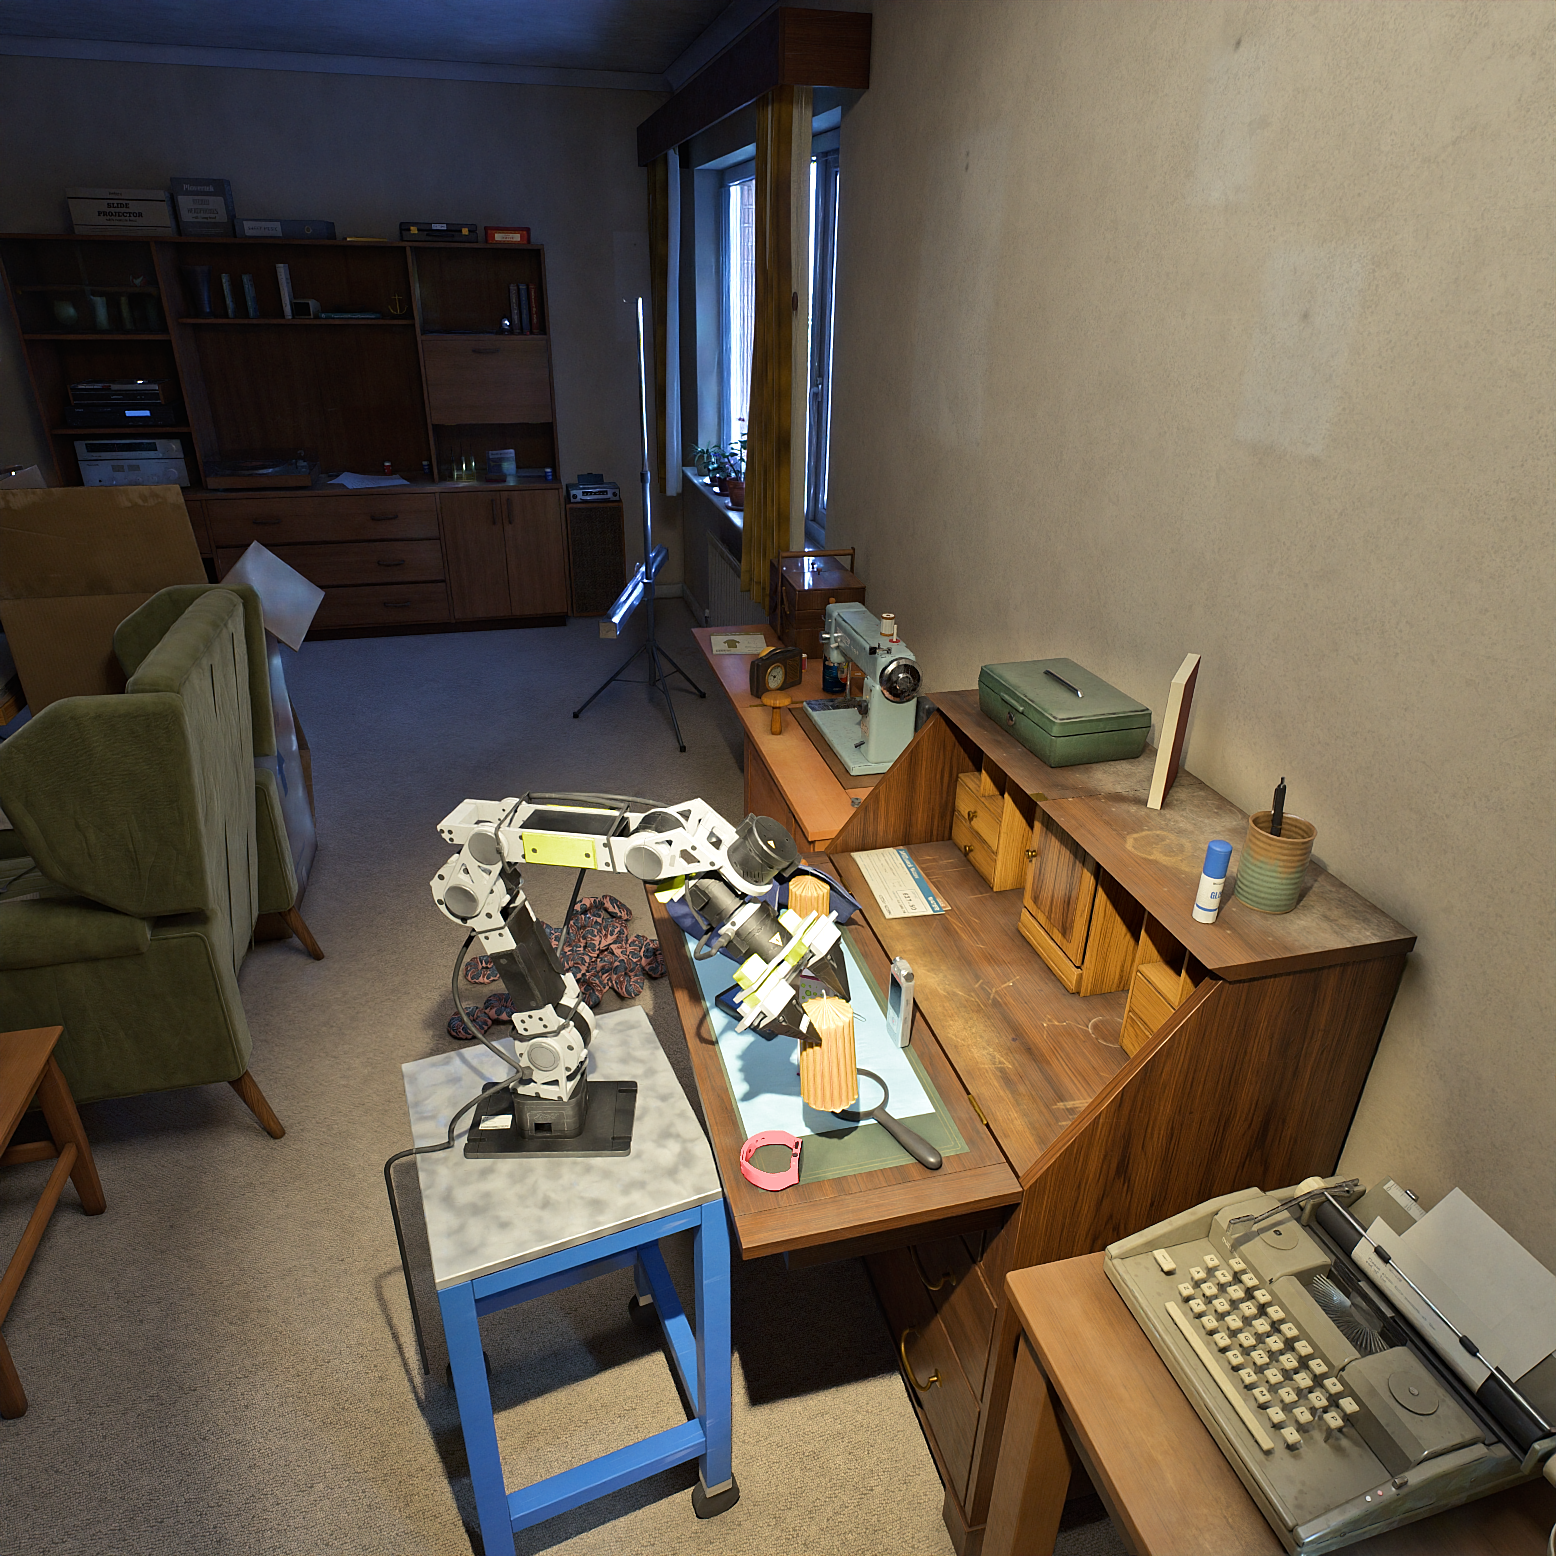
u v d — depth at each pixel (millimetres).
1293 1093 1242
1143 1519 907
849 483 2971
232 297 4729
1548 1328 944
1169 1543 890
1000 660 2149
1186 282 1471
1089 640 1809
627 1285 1935
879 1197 1187
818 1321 1875
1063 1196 1218
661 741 4148
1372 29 1133
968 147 2072
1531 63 969
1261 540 1374
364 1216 2066
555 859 1146
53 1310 1871
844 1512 1588
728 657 2802
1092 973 1503
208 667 2029
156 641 2370
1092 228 1682
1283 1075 1223
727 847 1135
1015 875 1768
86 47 4305
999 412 2051
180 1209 2074
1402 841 1197
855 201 2712
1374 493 1189
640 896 3128
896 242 2473
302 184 4704
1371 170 1152
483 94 4727
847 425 2940
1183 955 1376
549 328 4865
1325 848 1315
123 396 4598
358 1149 2221
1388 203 1134
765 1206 1174
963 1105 1318
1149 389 1577
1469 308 1053
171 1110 2314
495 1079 1443
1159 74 1485
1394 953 1169
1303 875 1184
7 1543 1532
